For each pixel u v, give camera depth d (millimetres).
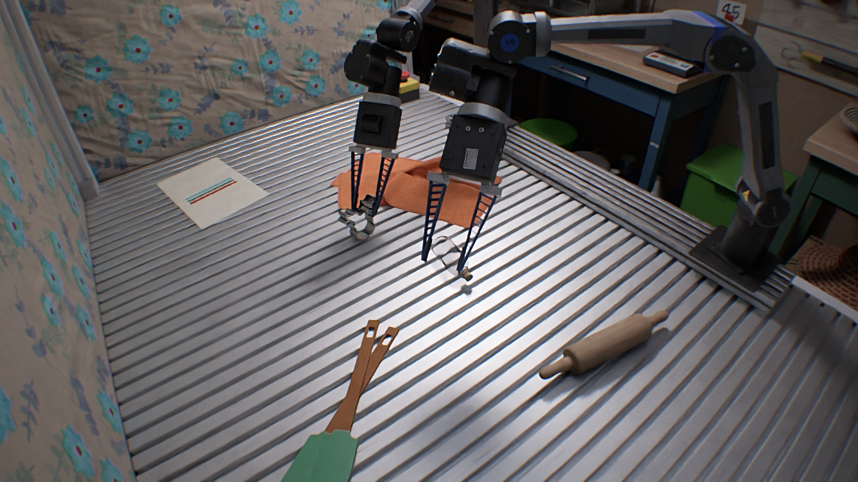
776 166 618
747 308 712
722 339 676
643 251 828
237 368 655
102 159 1077
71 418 422
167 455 550
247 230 926
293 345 688
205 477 526
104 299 771
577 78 1666
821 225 1497
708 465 524
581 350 614
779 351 635
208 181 1070
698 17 535
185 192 1036
